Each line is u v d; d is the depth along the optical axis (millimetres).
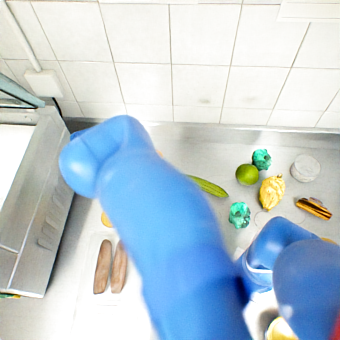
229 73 707
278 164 895
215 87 751
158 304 127
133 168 198
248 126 866
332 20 564
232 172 885
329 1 533
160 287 130
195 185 188
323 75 688
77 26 626
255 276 530
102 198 210
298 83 717
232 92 762
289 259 248
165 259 139
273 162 900
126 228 169
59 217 744
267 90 746
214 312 125
